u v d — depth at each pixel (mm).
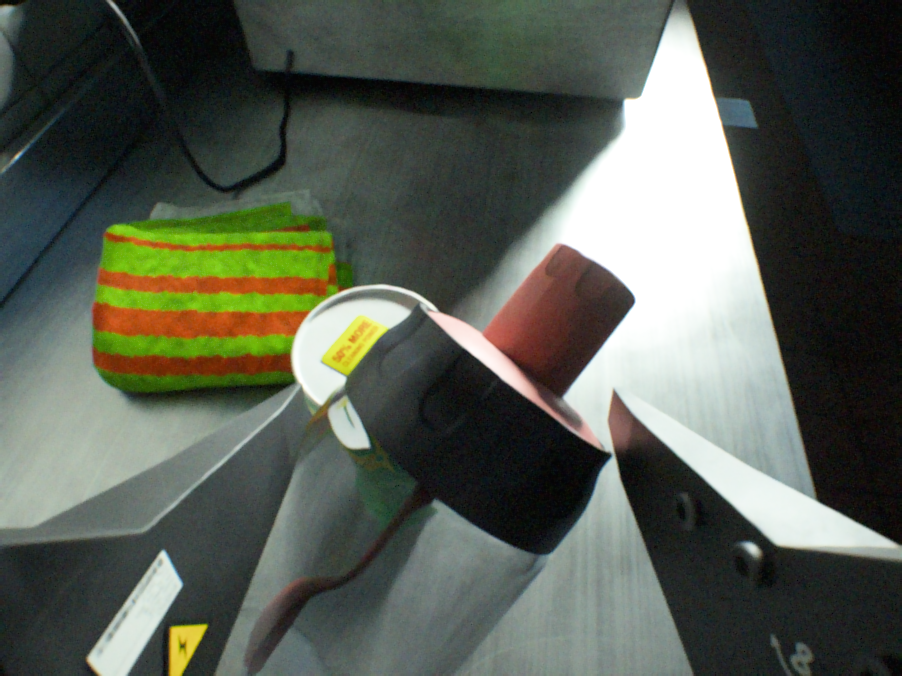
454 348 109
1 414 394
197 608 85
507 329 124
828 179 1930
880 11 2755
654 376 412
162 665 77
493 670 299
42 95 492
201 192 543
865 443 1327
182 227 454
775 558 69
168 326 385
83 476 366
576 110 627
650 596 320
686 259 484
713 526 82
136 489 81
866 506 1234
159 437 383
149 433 385
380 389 112
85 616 62
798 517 74
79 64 529
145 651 73
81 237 505
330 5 566
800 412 1380
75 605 61
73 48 519
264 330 388
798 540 69
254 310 393
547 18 542
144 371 382
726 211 522
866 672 52
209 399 401
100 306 382
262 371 386
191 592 83
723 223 512
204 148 586
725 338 432
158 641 76
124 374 381
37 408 397
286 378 393
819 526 72
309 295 399
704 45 2528
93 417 393
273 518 110
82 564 61
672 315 447
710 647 85
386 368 115
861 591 56
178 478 84
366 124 611
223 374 385
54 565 57
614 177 553
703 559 86
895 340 1513
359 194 539
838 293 1617
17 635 53
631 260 484
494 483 102
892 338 1517
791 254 1714
